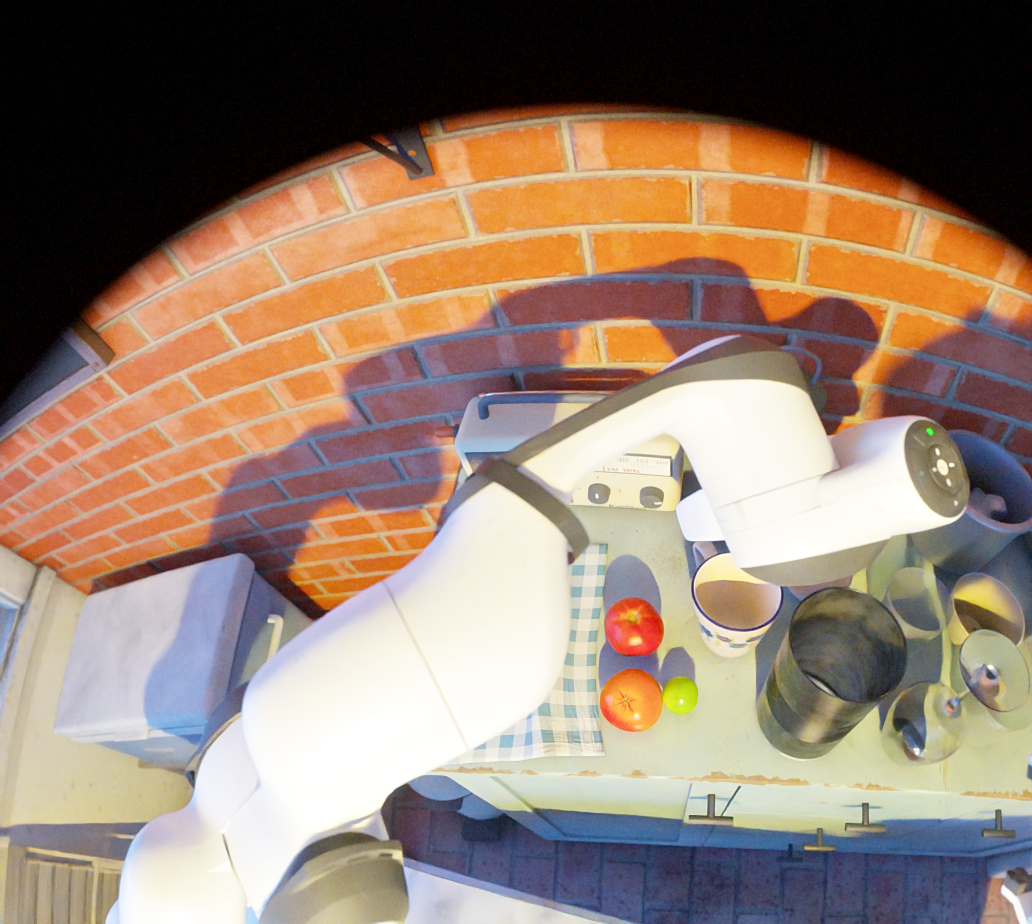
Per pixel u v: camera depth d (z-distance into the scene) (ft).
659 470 2.023
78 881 3.510
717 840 4.279
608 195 1.167
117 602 3.056
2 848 2.967
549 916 2.827
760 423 1.060
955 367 1.627
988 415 1.825
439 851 5.182
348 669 0.968
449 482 2.810
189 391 1.863
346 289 1.508
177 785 5.047
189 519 2.881
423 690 0.999
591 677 2.270
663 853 4.978
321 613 4.328
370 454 2.539
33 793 3.286
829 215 1.111
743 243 1.311
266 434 2.278
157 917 1.142
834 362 1.792
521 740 2.258
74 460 2.073
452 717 1.129
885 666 1.682
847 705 1.545
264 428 2.232
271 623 3.365
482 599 0.998
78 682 3.014
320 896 1.123
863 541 1.190
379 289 1.535
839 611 1.683
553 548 1.043
